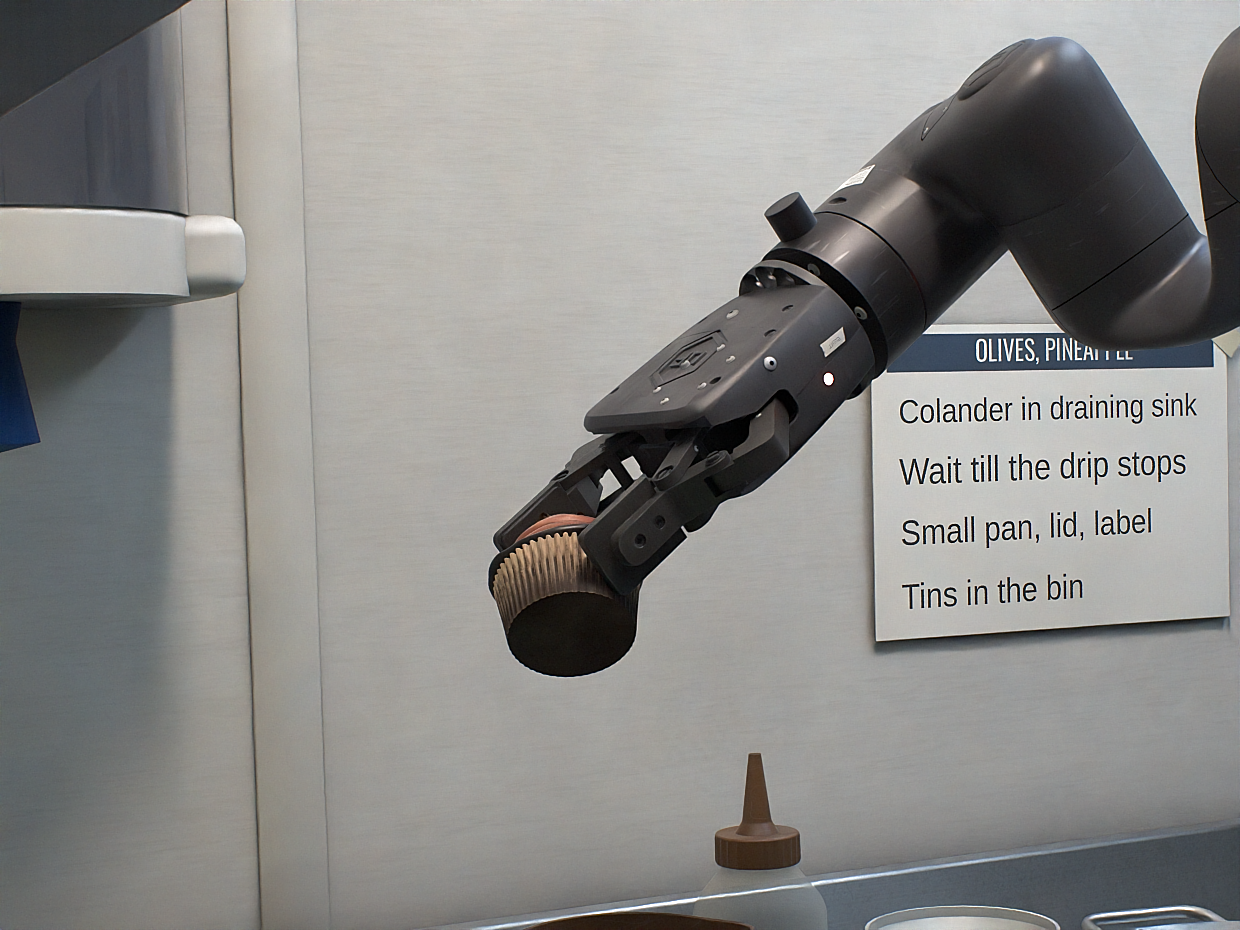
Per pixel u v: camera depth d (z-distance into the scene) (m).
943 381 1.504
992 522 1.521
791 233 1.049
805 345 0.998
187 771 1.306
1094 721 1.564
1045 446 1.538
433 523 1.365
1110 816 1.571
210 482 1.309
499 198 1.379
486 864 1.382
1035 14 1.535
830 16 1.470
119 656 1.289
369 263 1.346
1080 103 0.998
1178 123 1.585
